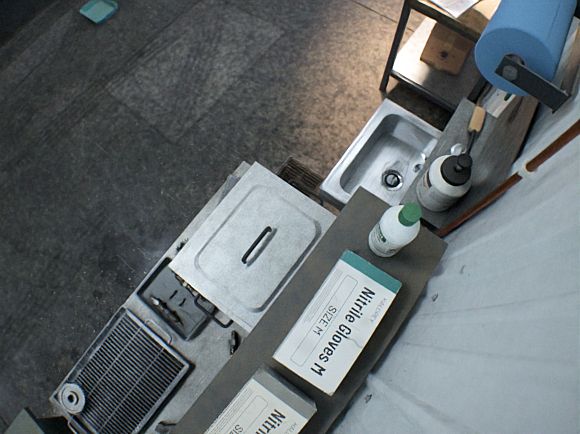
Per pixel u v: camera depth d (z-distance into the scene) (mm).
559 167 443
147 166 2261
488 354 333
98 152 2309
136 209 2146
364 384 693
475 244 630
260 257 891
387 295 629
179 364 1034
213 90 2486
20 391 1673
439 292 661
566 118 471
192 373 1028
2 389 1667
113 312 1894
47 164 2279
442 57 2152
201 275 877
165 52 2643
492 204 687
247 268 880
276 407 554
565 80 549
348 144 2304
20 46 2766
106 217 2125
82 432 933
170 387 977
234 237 912
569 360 212
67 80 2572
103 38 2738
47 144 2344
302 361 585
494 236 560
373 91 2465
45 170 2261
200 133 2350
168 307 1108
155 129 2370
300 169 2260
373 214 768
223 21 2758
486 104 1718
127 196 2180
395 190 1380
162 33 2728
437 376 414
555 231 326
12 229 2088
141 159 2282
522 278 375
